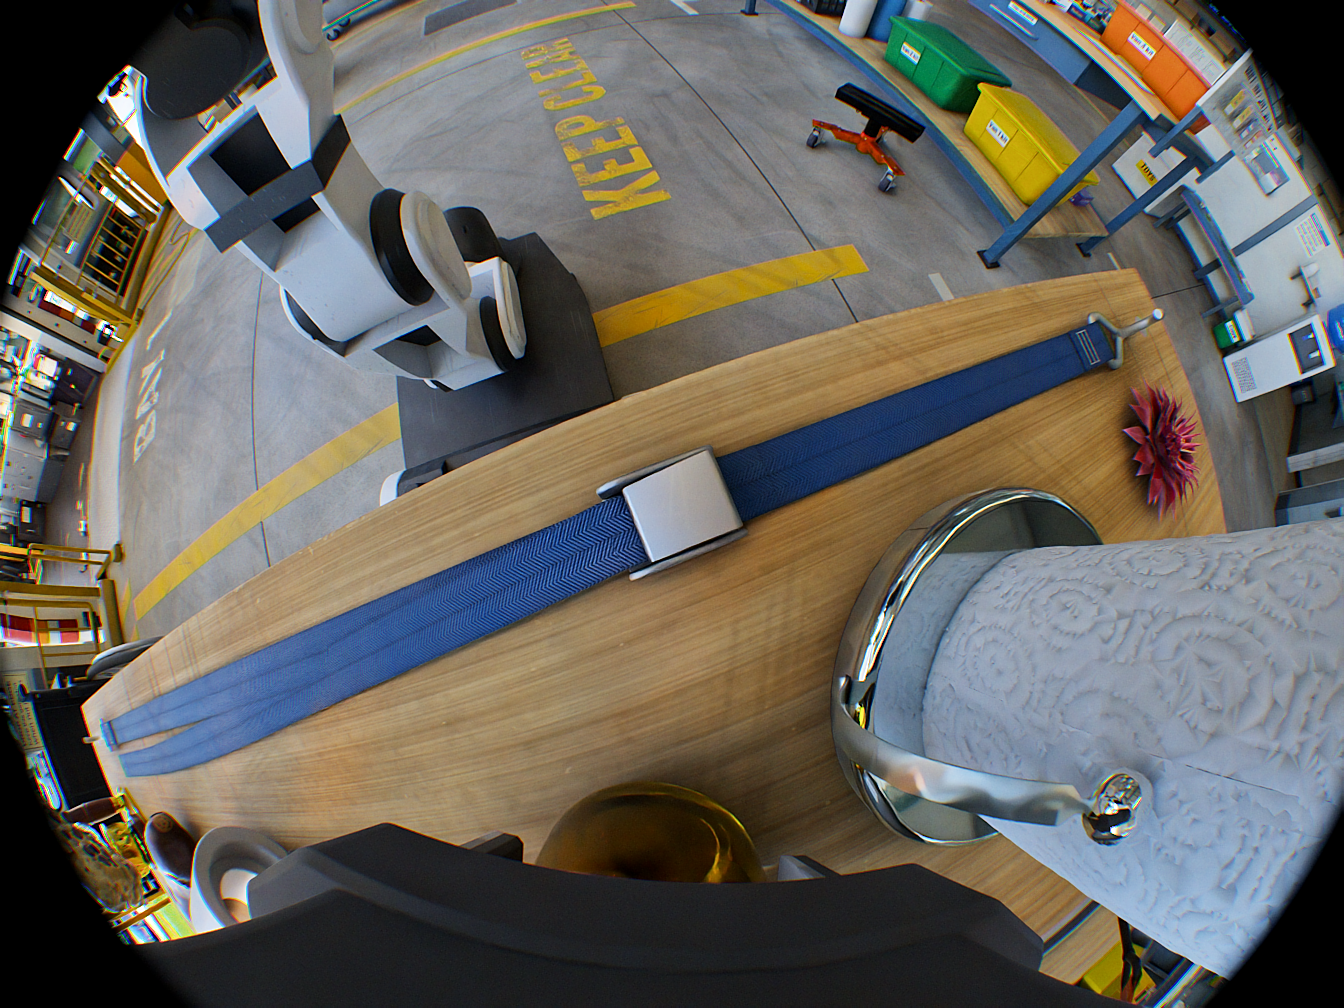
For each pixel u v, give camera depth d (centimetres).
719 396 17.1
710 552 16.3
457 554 15.8
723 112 114.2
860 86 122.3
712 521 14.4
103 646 63.3
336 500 92.5
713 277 104.4
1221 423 117.7
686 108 113.7
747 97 116.2
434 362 60.9
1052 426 18.0
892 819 12.9
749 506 16.0
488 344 65.1
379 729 14.6
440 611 15.0
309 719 14.3
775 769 15.4
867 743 9.0
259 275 99.3
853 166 113.5
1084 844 5.0
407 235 31.6
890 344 17.8
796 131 114.5
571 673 15.5
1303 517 86.0
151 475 86.8
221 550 87.5
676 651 15.8
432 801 14.4
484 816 14.5
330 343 36.6
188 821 11.2
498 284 66.1
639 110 112.7
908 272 108.5
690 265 104.6
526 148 108.6
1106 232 100.2
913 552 14.5
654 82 115.6
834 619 16.3
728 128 112.9
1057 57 41.1
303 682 14.4
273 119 12.2
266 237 22.3
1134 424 18.6
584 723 15.3
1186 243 128.9
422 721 14.8
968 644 12.1
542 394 81.2
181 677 13.4
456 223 65.5
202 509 88.2
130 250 77.1
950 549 14.1
